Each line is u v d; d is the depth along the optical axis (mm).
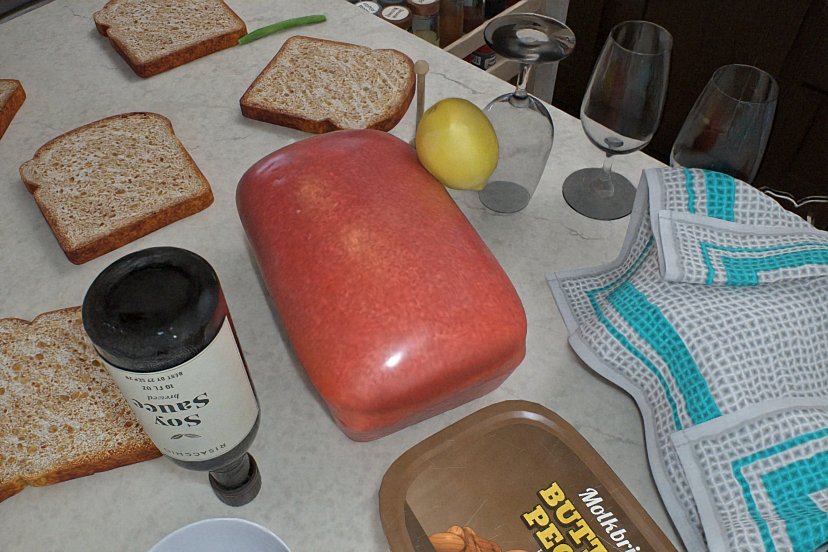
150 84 724
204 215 603
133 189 601
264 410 484
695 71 1712
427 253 442
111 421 461
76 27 795
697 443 388
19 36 785
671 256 435
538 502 349
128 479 451
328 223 460
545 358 510
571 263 568
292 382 498
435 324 414
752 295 421
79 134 648
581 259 570
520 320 443
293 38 749
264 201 493
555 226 594
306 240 459
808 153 1627
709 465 384
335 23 796
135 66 722
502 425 377
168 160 625
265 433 473
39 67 746
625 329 434
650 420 430
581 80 1962
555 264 567
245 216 503
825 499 344
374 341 410
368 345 410
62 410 466
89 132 650
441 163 505
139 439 453
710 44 1644
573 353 513
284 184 493
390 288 424
